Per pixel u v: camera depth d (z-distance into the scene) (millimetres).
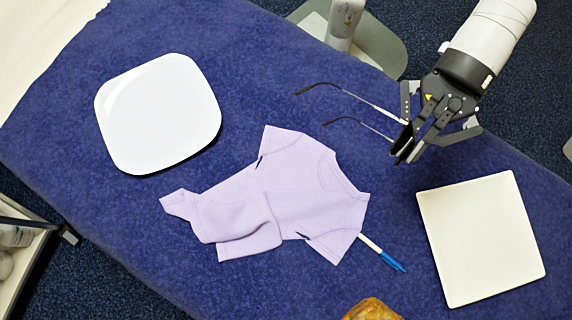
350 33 1042
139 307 1201
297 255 670
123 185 702
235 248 666
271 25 836
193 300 638
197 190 705
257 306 637
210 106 750
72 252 1252
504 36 389
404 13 1649
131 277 1233
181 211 676
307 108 767
